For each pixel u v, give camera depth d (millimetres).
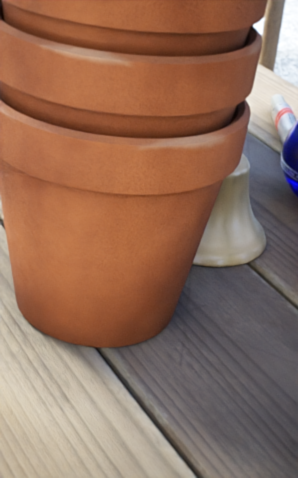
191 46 364
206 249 530
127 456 377
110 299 425
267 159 685
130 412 404
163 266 423
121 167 375
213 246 531
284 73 1501
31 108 384
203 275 521
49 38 366
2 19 415
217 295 503
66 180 381
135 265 414
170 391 421
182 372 436
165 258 420
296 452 390
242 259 535
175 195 396
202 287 509
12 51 372
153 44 357
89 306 427
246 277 524
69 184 381
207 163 391
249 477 373
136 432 392
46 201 398
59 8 350
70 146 373
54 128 374
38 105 380
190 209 409
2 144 395
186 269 445
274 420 409
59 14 351
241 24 368
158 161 376
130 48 358
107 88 359
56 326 441
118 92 359
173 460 378
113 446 382
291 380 438
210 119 389
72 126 377
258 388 430
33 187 399
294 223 593
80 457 374
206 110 376
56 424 391
